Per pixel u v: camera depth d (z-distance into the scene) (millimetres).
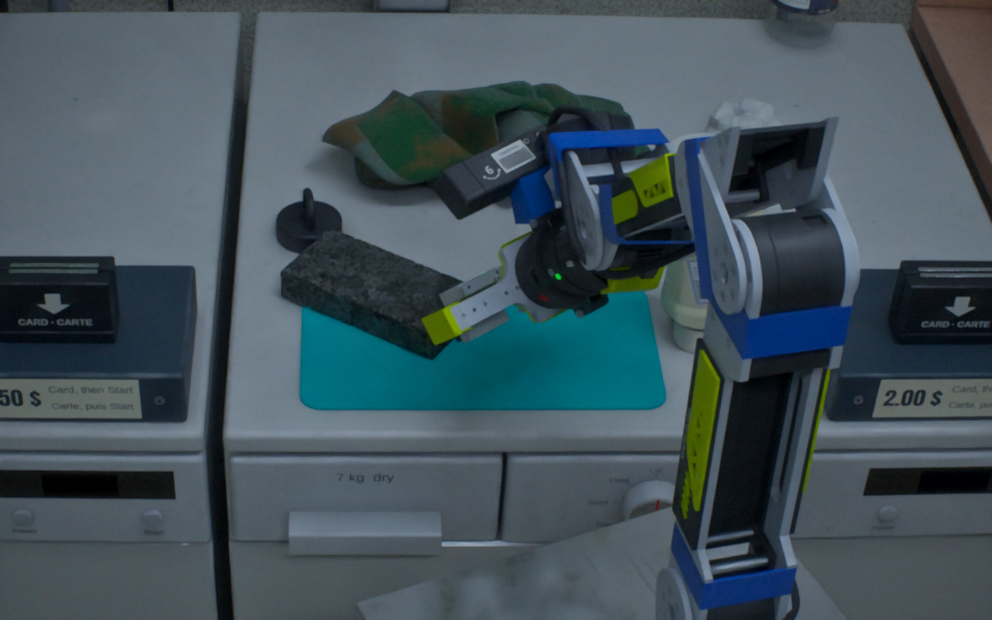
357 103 1823
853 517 1546
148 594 1566
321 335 1546
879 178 1768
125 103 1806
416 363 1525
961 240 1697
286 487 1488
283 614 1589
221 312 1665
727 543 1158
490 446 1474
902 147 1812
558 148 1239
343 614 1593
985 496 1541
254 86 1840
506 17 1965
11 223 1649
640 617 1329
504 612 1327
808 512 1539
